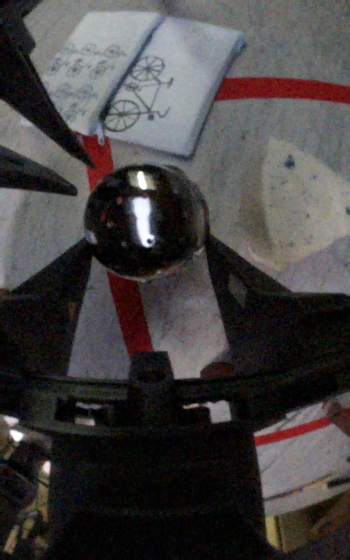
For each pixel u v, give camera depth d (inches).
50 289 3.10
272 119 6.49
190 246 3.79
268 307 2.76
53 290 3.19
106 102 6.64
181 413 2.09
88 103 6.54
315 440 8.88
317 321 2.18
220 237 7.64
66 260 3.73
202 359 8.60
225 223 7.53
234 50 5.69
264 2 4.73
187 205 3.61
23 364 2.32
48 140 7.71
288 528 25.59
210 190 7.38
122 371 9.20
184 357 8.68
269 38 5.48
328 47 4.92
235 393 1.97
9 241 8.79
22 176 3.21
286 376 2.03
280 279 7.61
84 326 9.01
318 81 5.65
